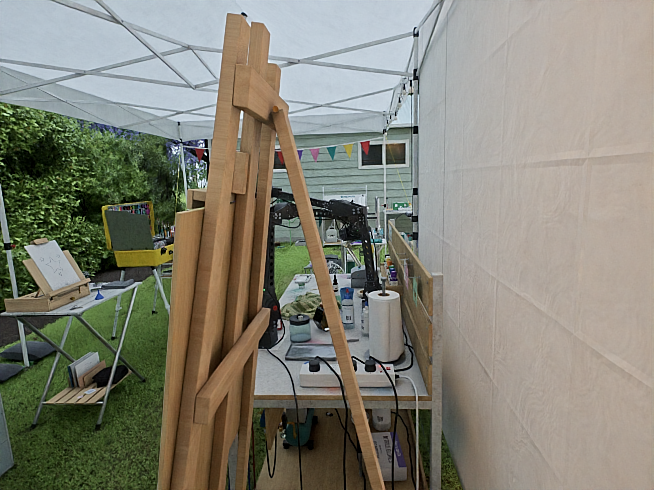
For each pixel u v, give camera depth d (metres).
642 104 0.545
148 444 2.105
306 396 1.161
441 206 1.865
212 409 0.571
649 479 0.552
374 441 1.675
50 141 5.258
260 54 0.623
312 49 3.774
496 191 1.117
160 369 2.951
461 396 1.577
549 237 0.814
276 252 7.524
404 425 1.865
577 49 0.700
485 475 1.292
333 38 3.075
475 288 1.342
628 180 0.575
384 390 1.168
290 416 1.682
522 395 0.975
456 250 1.595
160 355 3.114
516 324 0.998
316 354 1.420
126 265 3.413
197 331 0.549
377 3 2.224
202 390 0.567
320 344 1.480
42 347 3.234
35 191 4.915
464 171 1.448
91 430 2.245
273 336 1.512
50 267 2.206
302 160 8.202
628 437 0.591
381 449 1.625
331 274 2.615
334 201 1.629
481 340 1.288
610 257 0.619
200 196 0.605
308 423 1.733
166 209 8.084
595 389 0.669
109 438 2.162
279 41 4.116
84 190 5.644
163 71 3.988
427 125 2.187
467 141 1.400
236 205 0.670
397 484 1.515
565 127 0.744
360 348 1.461
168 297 4.776
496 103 1.104
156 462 1.967
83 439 2.171
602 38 0.630
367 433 0.735
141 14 2.922
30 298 2.117
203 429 0.687
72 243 5.441
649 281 0.539
